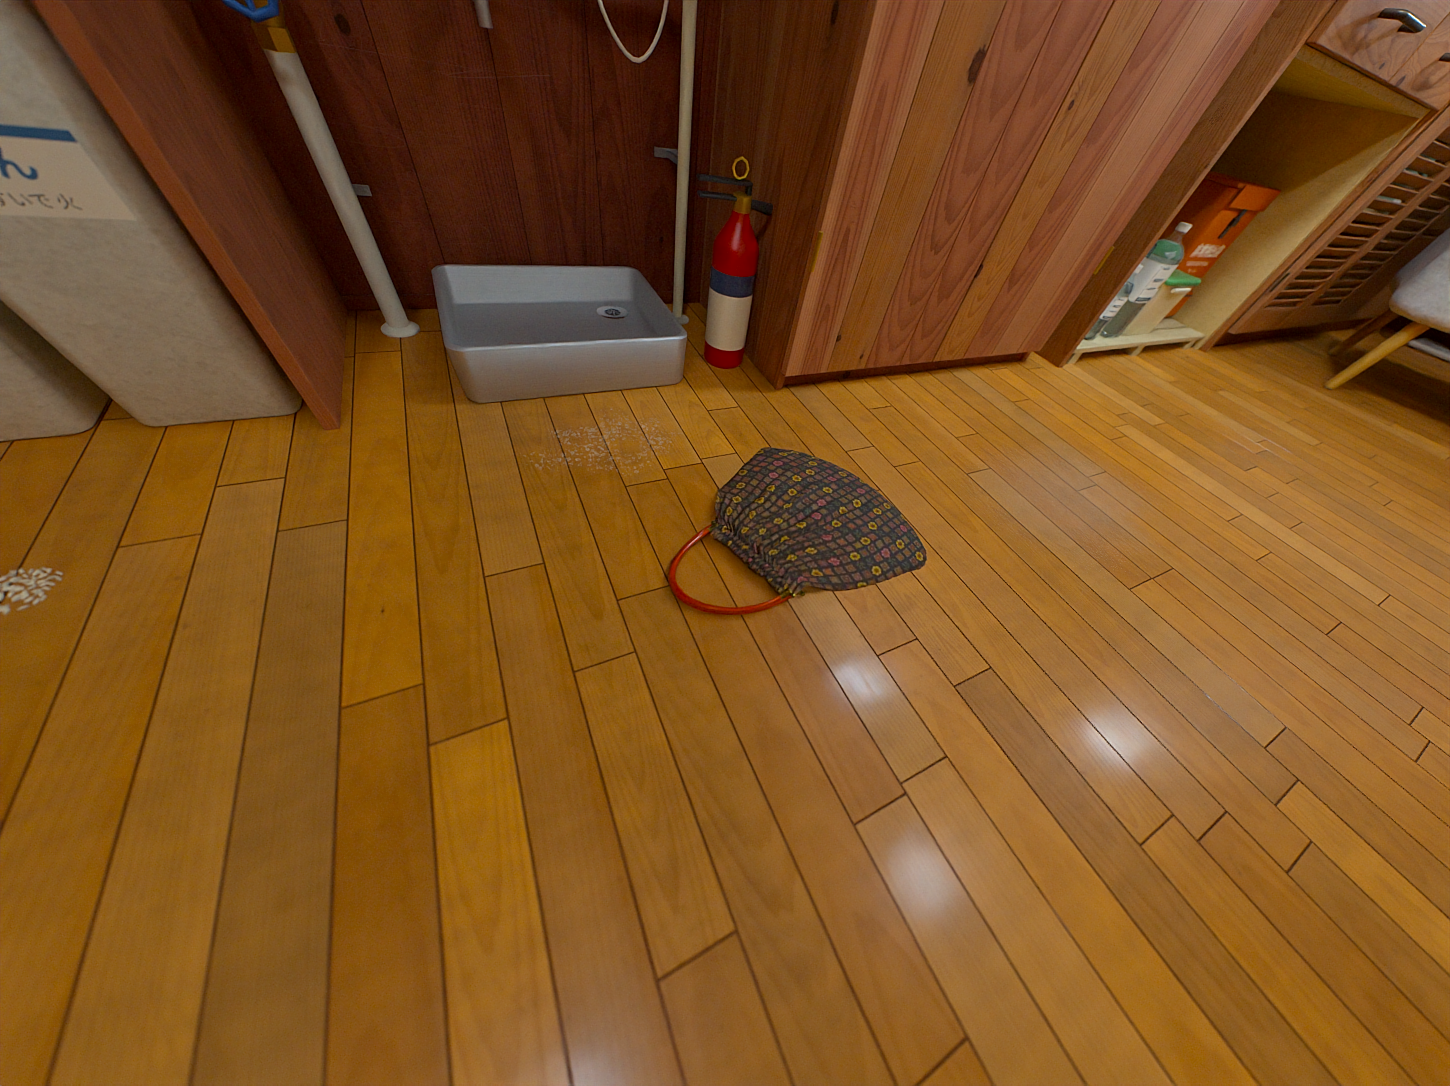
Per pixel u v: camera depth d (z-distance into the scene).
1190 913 0.465
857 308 0.907
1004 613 0.688
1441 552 1.026
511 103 0.810
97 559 0.514
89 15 0.403
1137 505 0.944
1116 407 1.245
